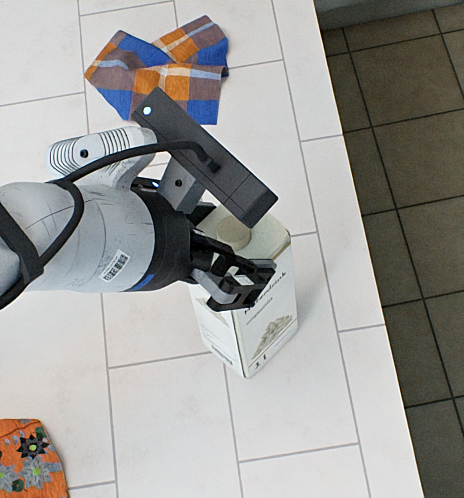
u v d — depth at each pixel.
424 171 2.176
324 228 1.119
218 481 0.999
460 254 2.078
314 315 1.072
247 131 1.187
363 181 2.178
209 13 1.274
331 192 1.139
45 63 1.261
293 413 1.025
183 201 0.784
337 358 1.048
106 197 0.733
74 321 1.094
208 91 1.217
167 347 1.070
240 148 1.177
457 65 2.296
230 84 1.221
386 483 0.984
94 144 0.761
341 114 2.263
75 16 1.292
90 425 1.038
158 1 1.291
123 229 0.729
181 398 1.042
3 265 0.622
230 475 1.001
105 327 1.087
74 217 0.667
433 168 2.178
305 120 1.187
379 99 2.272
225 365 1.055
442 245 2.091
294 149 1.170
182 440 1.022
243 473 1.001
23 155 1.200
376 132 2.233
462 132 2.213
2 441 1.020
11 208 0.682
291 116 1.191
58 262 0.683
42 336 1.089
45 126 1.216
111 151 0.754
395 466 0.991
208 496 0.993
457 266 2.066
